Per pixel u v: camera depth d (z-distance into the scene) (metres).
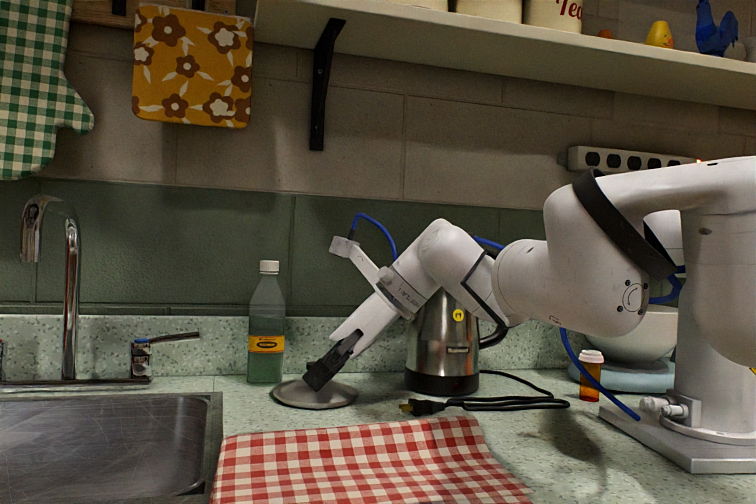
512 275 0.586
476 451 0.630
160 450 0.817
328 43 0.963
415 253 0.814
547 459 0.652
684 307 0.734
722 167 0.446
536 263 0.558
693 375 0.717
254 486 0.530
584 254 0.487
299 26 0.902
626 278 0.486
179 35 0.889
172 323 0.942
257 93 0.993
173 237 0.961
